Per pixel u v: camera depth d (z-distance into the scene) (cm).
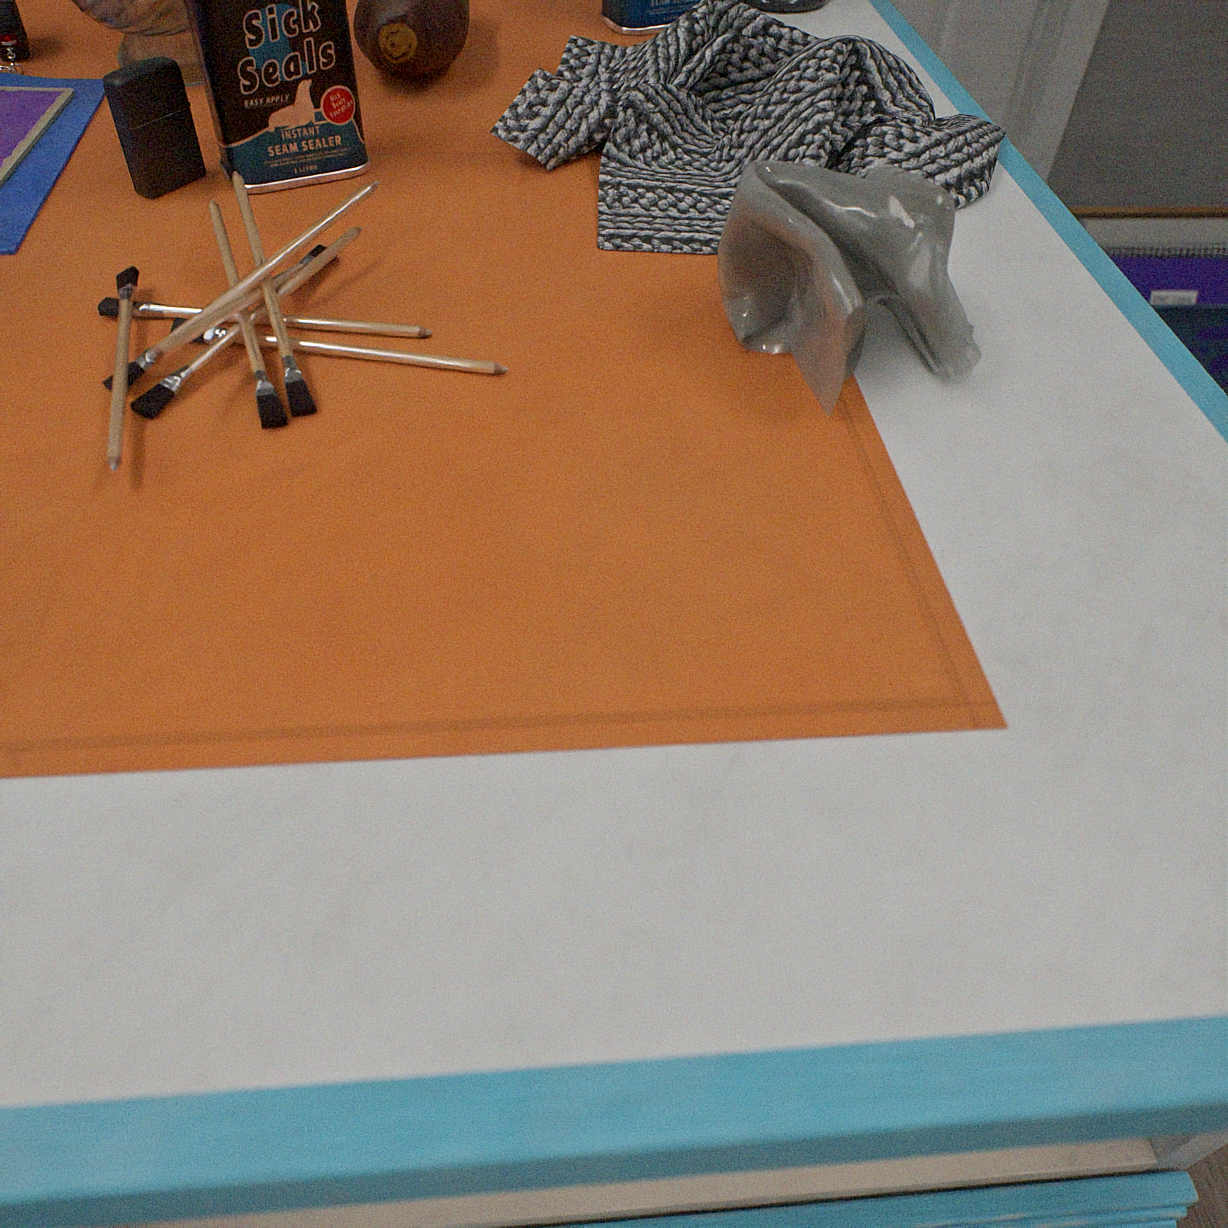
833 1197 41.4
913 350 44.3
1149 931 26.0
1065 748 29.9
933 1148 24.0
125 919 25.3
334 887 26.1
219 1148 21.8
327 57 49.2
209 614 32.2
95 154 54.6
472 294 46.0
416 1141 22.0
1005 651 32.4
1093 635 33.0
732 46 57.4
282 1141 22.0
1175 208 196.9
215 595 32.7
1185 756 29.8
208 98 50.4
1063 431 40.6
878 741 29.8
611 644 31.9
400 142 56.9
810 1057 23.6
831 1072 23.3
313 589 33.1
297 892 25.9
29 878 25.9
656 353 43.2
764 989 24.6
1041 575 34.9
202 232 49.1
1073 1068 23.6
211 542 34.4
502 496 36.5
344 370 41.6
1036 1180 42.2
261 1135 22.0
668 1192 40.4
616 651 31.7
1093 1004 24.6
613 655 31.6
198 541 34.4
